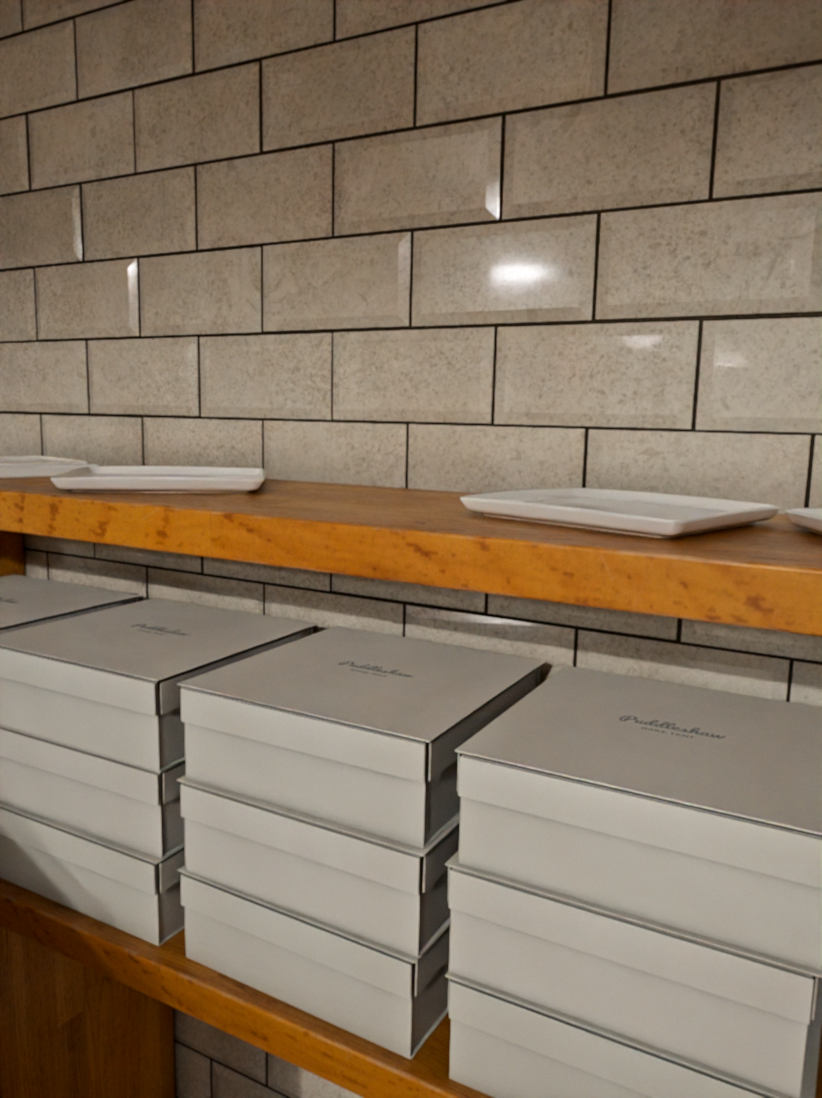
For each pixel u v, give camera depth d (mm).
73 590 1104
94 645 848
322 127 914
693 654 794
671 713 687
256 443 1014
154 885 780
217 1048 1180
